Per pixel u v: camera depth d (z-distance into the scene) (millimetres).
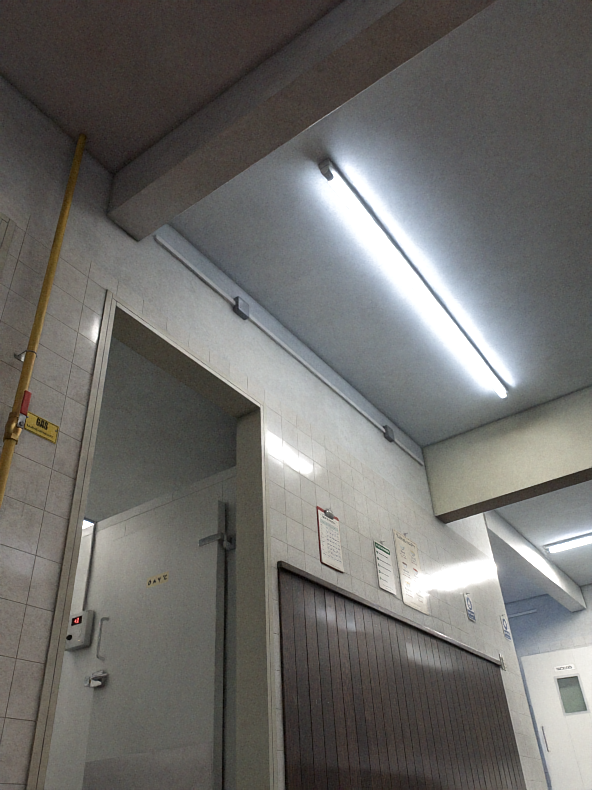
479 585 5307
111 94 2773
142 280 2973
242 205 3282
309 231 3442
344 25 2415
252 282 3728
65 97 2773
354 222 3408
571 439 4668
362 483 4148
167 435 5029
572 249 3645
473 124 2976
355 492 4011
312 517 3454
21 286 2336
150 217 2945
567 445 4665
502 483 4825
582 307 4051
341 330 4114
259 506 3100
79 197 2814
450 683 4090
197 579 4019
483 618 5090
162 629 4001
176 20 2541
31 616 1884
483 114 2938
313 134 2976
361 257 3613
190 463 5405
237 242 3479
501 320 4113
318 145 3024
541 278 3822
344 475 3972
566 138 3061
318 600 3173
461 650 4440
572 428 4700
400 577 4081
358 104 2867
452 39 2656
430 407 4894
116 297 2755
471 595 5058
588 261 3728
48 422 2203
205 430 4998
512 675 5155
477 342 4283
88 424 2345
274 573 2973
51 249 2479
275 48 2649
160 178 2779
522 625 8827
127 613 4249
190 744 3497
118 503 5940
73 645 4469
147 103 2814
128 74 2706
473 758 3959
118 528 4853
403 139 3021
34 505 2035
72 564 2061
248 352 3548
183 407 4727
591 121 2994
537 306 4022
